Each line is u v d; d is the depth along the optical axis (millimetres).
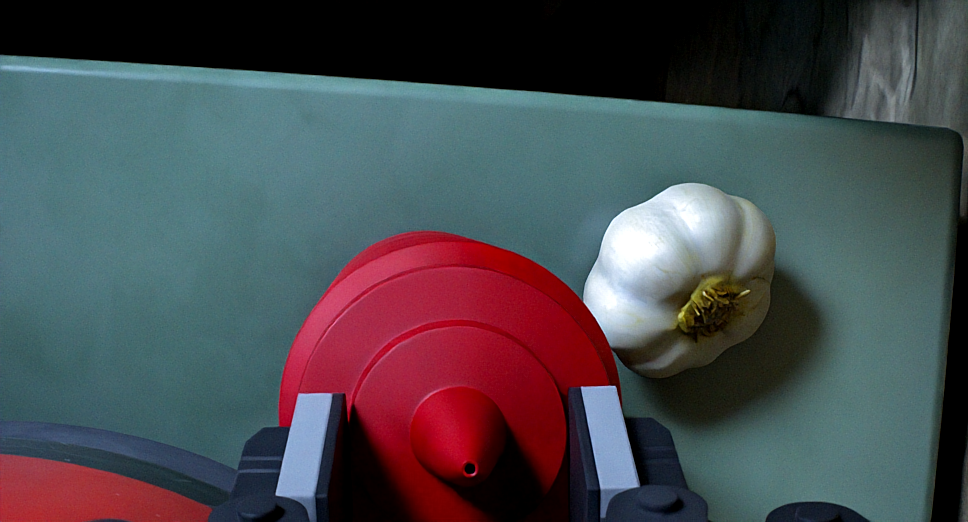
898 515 420
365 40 1355
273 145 410
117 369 410
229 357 411
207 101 409
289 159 410
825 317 418
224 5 1106
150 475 378
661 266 374
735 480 418
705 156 415
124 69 408
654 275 375
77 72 407
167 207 409
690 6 929
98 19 1344
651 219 378
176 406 411
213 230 410
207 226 410
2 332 408
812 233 417
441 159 412
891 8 541
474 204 413
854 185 417
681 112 415
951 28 480
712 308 383
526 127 412
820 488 419
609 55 1282
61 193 408
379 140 411
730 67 819
